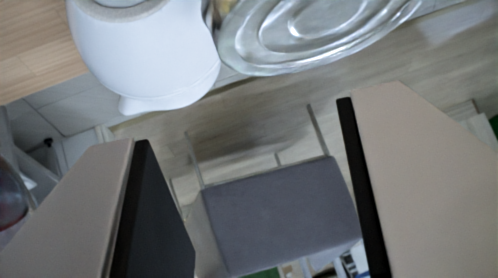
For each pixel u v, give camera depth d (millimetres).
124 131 2944
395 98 81
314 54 277
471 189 65
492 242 59
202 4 241
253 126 3428
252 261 2981
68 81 2369
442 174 68
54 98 2449
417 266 59
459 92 4082
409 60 3296
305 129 3748
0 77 541
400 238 62
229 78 2803
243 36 242
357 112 81
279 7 231
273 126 3528
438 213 64
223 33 233
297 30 251
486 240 59
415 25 2924
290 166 3209
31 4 466
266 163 4100
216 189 3079
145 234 80
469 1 2866
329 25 255
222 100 2991
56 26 502
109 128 2856
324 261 3539
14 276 72
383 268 62
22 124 2550
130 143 88
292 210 3111
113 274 71
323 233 3104
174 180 3811
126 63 389
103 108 2665
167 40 379
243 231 3020
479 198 64
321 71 3059
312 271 10051
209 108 3025
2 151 2211
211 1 232
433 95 3959
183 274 93
